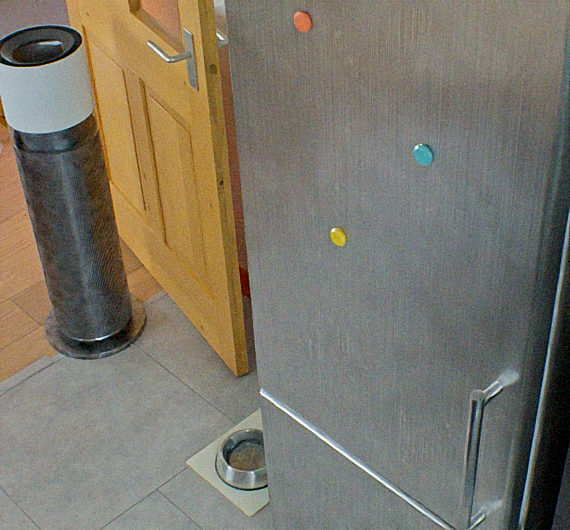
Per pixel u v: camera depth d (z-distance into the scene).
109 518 2.674
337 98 1.459
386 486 1.876
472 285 1.434
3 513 2.699
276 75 1.538
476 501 1.679
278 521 2.303
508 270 1.365
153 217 3.174
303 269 1.735
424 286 1.515
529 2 1.132
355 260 1.612
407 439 1.745
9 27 4.927
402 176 1.435
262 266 1.829
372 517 1.969
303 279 1.750
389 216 1.498
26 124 2.666
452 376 1.568
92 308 3.061
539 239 1.296
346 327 1.721
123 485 2.757
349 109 1.451
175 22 2.918
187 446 2.854
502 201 1.313
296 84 1.513
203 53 2.381
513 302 1.387
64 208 2.837
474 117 1.280
